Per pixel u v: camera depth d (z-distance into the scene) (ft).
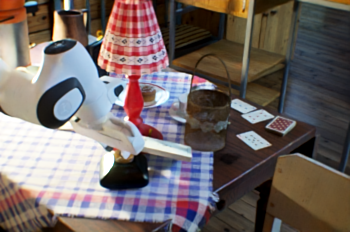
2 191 4.095
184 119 4.816
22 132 4.567
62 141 4.451
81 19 6.005
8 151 4.272
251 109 5.164
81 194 3.772
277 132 4.702
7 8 5.277
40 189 3.804
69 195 3.756
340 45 14.506
